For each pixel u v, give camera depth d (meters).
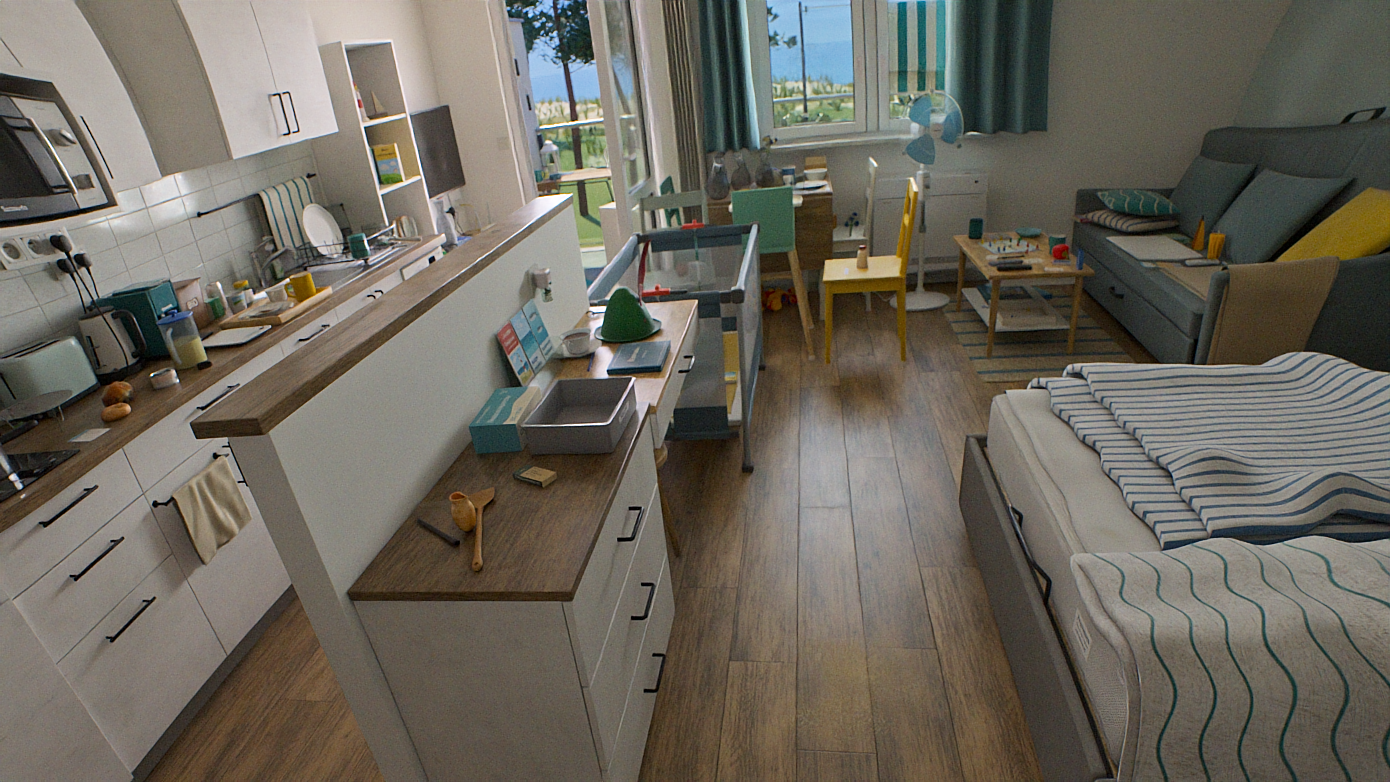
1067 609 1.699
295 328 2.660
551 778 1.547
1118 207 4.126
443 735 1.526
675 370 2.296
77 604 1.831
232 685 2.418
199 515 2.199
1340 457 1.727
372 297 3.214
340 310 2.989
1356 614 1.245
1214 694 1.210
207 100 2.573
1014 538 2.027
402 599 1.327
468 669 1.408
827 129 4.767
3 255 1.970
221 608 2.359
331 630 1.369
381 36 4.222
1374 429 1.811
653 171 5.004
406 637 1.387
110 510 1.942
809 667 2.177
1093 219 4.390
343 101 3.513
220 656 2.349
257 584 2.524
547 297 2.277
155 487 2.100
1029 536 2.001
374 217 3.817
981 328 4.291
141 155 2.267
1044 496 1.891
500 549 1.395
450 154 4.909
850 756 1.898
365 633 1.400
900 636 2.242
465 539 1.440
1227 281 2.961
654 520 1.978
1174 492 1.755
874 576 2.498
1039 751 1.736
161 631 2.116
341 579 1.330
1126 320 3.933
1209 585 1.392
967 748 1.874
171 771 2.116
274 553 2.609
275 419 1.163
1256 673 1.210
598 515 1.457
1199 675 1.225
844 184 4.903
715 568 2.642
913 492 2.909
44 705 1.708
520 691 1.419
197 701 2.326
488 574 1.330
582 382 1.887
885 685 2.085
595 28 3.885
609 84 4.033
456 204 5.239
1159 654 1.260
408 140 4.078
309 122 3.124
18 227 1.845
